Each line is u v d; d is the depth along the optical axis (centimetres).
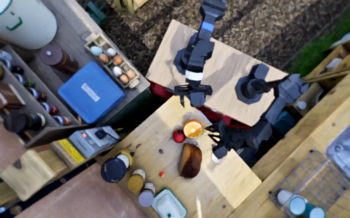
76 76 69.7
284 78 60.9
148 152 79.2
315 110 100.1
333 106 91.6
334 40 188.1
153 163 79.2
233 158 82.2
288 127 140.8
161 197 78.3
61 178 55.4
